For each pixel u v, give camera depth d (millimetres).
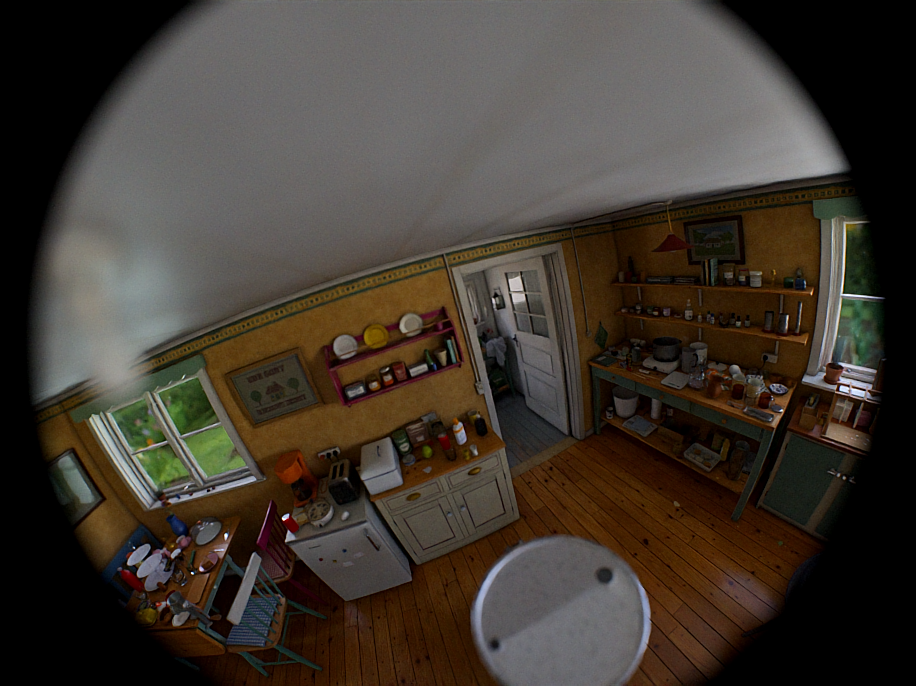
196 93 81
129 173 99
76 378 677
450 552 1711
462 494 1629
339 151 214
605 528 1529
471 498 1669
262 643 781
